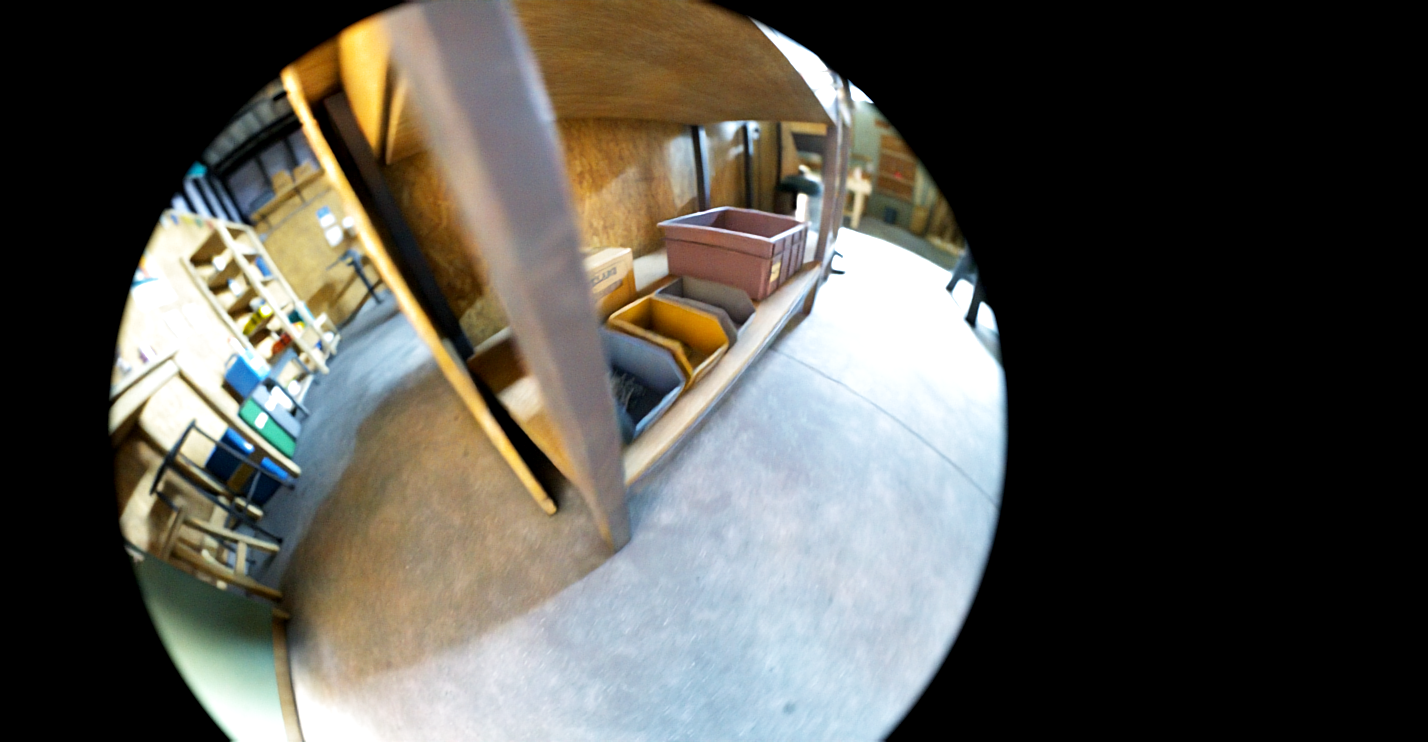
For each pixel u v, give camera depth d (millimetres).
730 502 438
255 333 1455
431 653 389
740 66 110
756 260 398
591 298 126
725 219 624
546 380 153
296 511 796
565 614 400
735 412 556
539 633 387
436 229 454
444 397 935
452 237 485
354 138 212
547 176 78
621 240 740
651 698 272
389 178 332
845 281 780
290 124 1102
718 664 275
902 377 410
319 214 2297
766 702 203
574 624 385
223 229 702
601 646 350
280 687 288
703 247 484
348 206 219
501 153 64
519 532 527
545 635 383
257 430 914
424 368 1160
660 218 767
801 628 254
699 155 608
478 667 362
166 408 454
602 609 391
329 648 407
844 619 223
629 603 385
